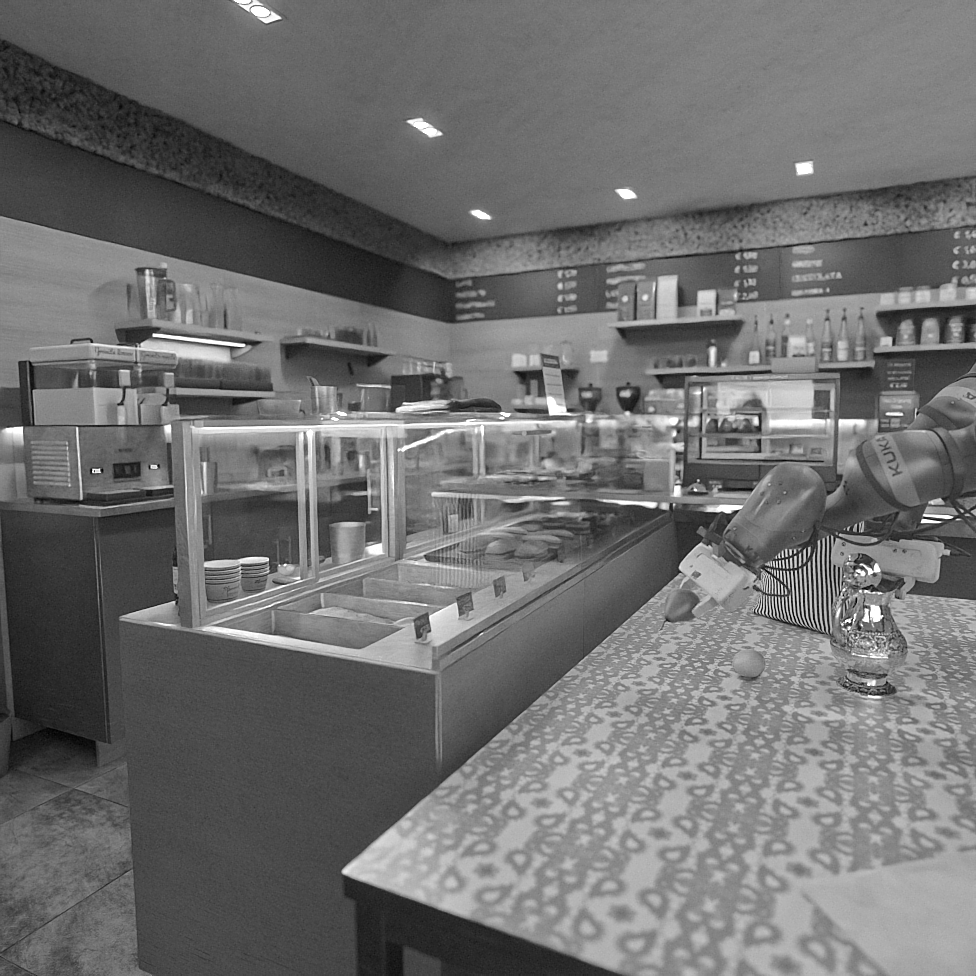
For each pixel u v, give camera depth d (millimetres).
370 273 5025
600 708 1379
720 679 1527
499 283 5833
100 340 3204
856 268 4724
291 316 4320
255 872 1395
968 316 4486
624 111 3439
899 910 808
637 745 1222
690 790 1073
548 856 914
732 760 1167
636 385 5428
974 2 2546
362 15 2608
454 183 4478
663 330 5305
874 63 2984
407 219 5279
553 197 4774
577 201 4865
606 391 5532
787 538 1313
